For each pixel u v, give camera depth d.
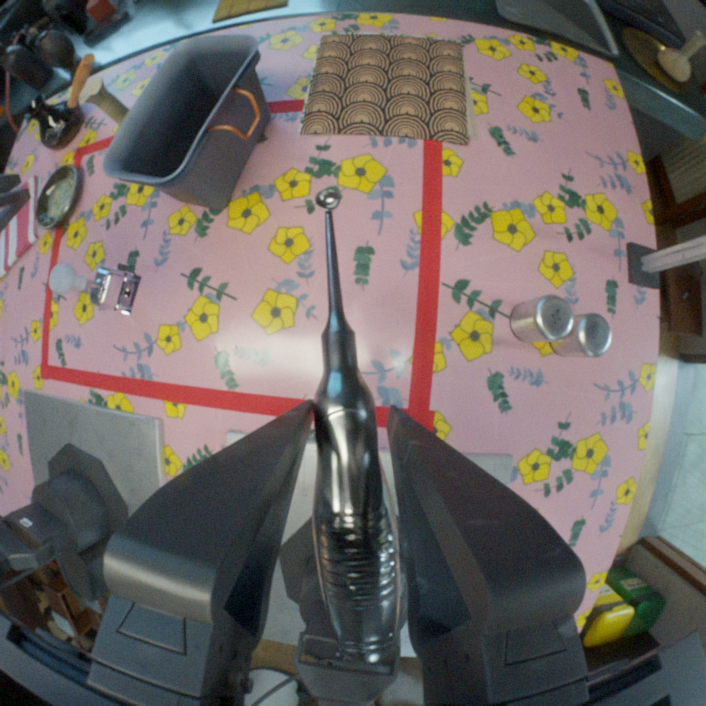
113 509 0.402
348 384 0.101
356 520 0.091
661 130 0.505
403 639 0.384
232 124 0.306
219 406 0.404
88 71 0.282
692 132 0.431
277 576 0.393
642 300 0.353
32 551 0.256
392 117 0.368
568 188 0.356
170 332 0.406
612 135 0.342
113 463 0.407
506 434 0.378
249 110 0.323
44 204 0.405
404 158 0.373
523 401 0.375
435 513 0.064
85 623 1.265
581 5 0.374
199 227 0.397
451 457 0.077
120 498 0.404
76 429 0.412
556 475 0.374
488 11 0.404
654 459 1.174
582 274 0.361
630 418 0.362
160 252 0.403
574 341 0.307
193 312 0.402
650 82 0.377
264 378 0.398
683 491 1.159
